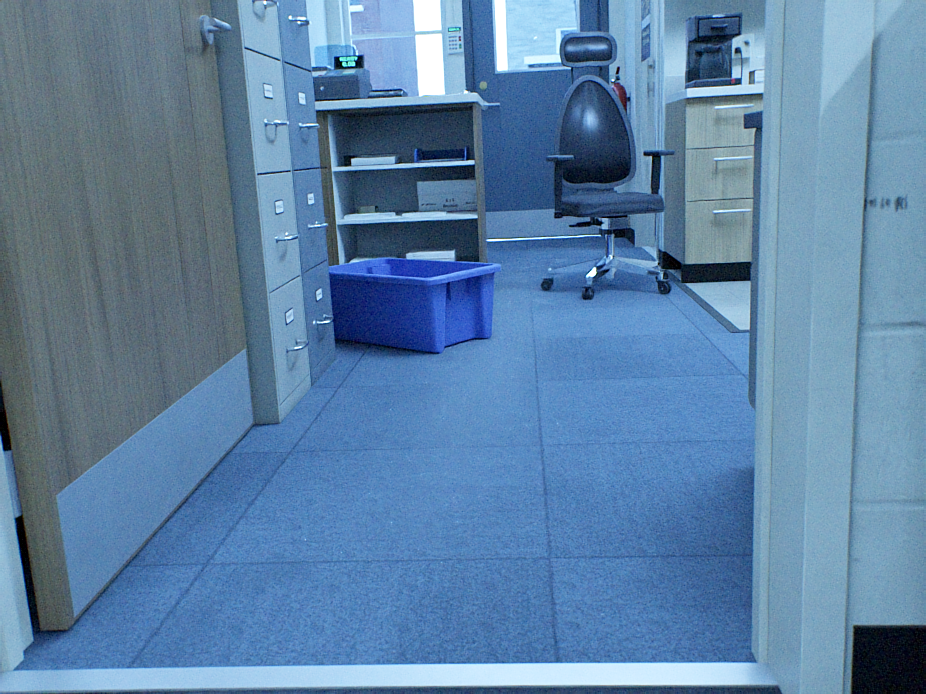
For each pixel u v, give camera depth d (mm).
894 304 994
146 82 1793
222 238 2225
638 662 1254
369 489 1946
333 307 3473
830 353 998
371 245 5090
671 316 3659
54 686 1267
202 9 2150
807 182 989
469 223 5026
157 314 1798
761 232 1134
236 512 1859
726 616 1363
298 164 2766
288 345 2575
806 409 1019
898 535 1051
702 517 1718
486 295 3363
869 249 983
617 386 2660
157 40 1860
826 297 985
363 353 3274
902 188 967
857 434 1028
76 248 1474
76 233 1476
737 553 1564
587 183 4527
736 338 3205
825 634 1071
